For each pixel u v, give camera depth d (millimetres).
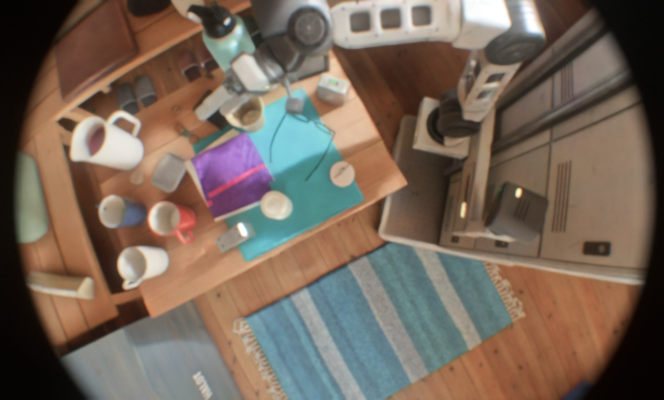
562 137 558
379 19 408
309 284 1326
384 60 1473
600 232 413
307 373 1274
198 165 708
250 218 711
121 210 696
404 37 411
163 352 950
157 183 714
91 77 956
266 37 546
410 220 1207
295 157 730
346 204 715
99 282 894
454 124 764
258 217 711
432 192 1222
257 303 1321
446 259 1339
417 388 1270
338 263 1345
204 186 704
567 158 528
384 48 1482
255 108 729
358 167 728
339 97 698
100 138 644
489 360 1283
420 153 1243
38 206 875
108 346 818
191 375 1021
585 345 1283
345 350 1288
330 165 727
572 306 1312
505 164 774
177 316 1140
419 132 912
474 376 1274
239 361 1286
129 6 977
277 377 1272
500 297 1315
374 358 1283
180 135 740
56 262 901
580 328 1296
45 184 937
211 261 699
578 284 1325
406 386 1265
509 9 397
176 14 1020
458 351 1285
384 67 1468
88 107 1450
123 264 621
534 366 1276
